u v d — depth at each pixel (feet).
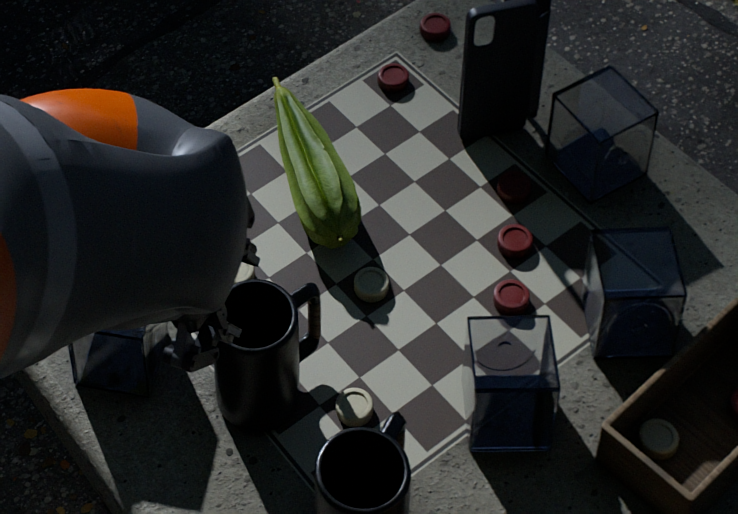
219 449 4.508
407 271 4.882
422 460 4.416
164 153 2.876
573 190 5.043
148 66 9.470
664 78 8.973
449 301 4.787
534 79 5.104
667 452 4.298
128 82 9.391
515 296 4.736
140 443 4.548
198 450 4.512
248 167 5.251
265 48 9.476
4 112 2.406
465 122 5.174
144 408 4.630
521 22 4.923
